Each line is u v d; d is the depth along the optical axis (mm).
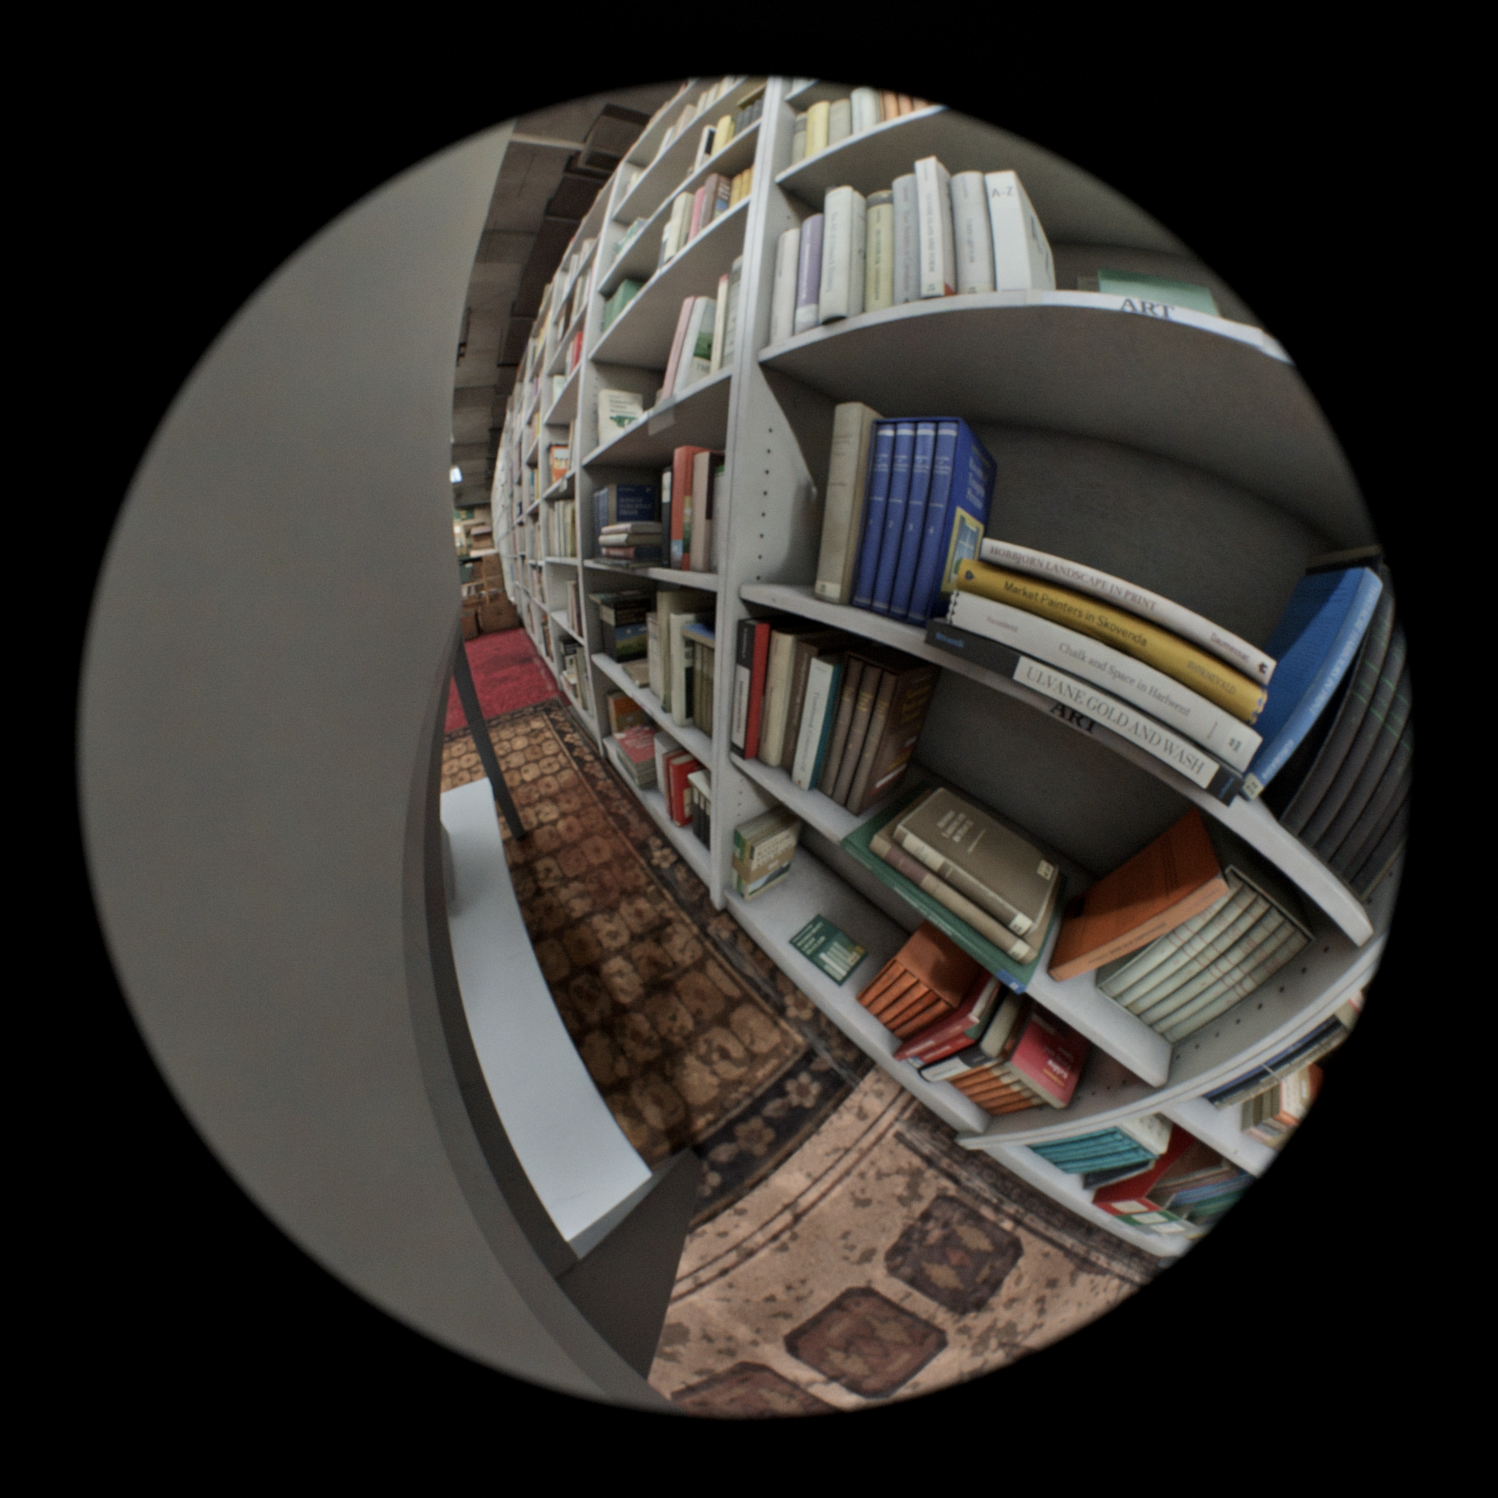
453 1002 94
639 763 1010
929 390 264
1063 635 161
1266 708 83
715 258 252
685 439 608
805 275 177
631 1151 253
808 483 415
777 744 524
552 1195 176
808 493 424
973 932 292
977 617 203
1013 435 279
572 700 1700
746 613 466
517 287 971
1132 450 170
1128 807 309
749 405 305
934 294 116
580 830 1017
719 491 473
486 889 555
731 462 356
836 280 151
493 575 4909
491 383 2418
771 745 526
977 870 302
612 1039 538
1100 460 209
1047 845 414
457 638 526
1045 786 411
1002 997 381
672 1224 95
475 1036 330
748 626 447
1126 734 140
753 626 440
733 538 401
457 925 476
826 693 416
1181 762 111
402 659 139
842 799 471
